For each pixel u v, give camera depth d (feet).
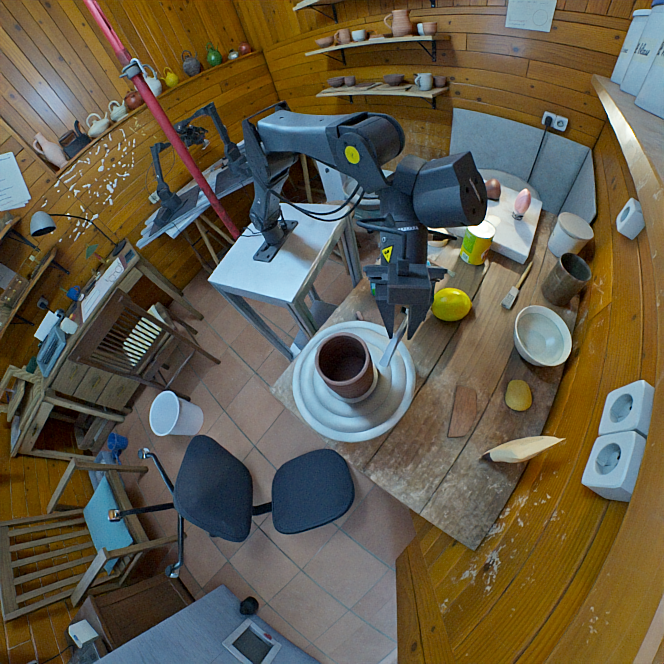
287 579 2.982
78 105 2.299
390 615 2.449
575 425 0.952
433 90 3.015
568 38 1.293
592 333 1.190
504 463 1.240
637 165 0.249
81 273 3.971
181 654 1.350
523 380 1.437
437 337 1.718
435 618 1.142
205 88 3.873
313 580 2.932
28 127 1.791
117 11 1.629
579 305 1.567
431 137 4.267
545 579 0.497
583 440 0.826
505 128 3.065
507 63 2.121
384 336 1.405
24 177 2.042
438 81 2.946
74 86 2.016
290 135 0.842
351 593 2.740
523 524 0.861
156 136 3.809
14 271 2.565
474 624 0.586
